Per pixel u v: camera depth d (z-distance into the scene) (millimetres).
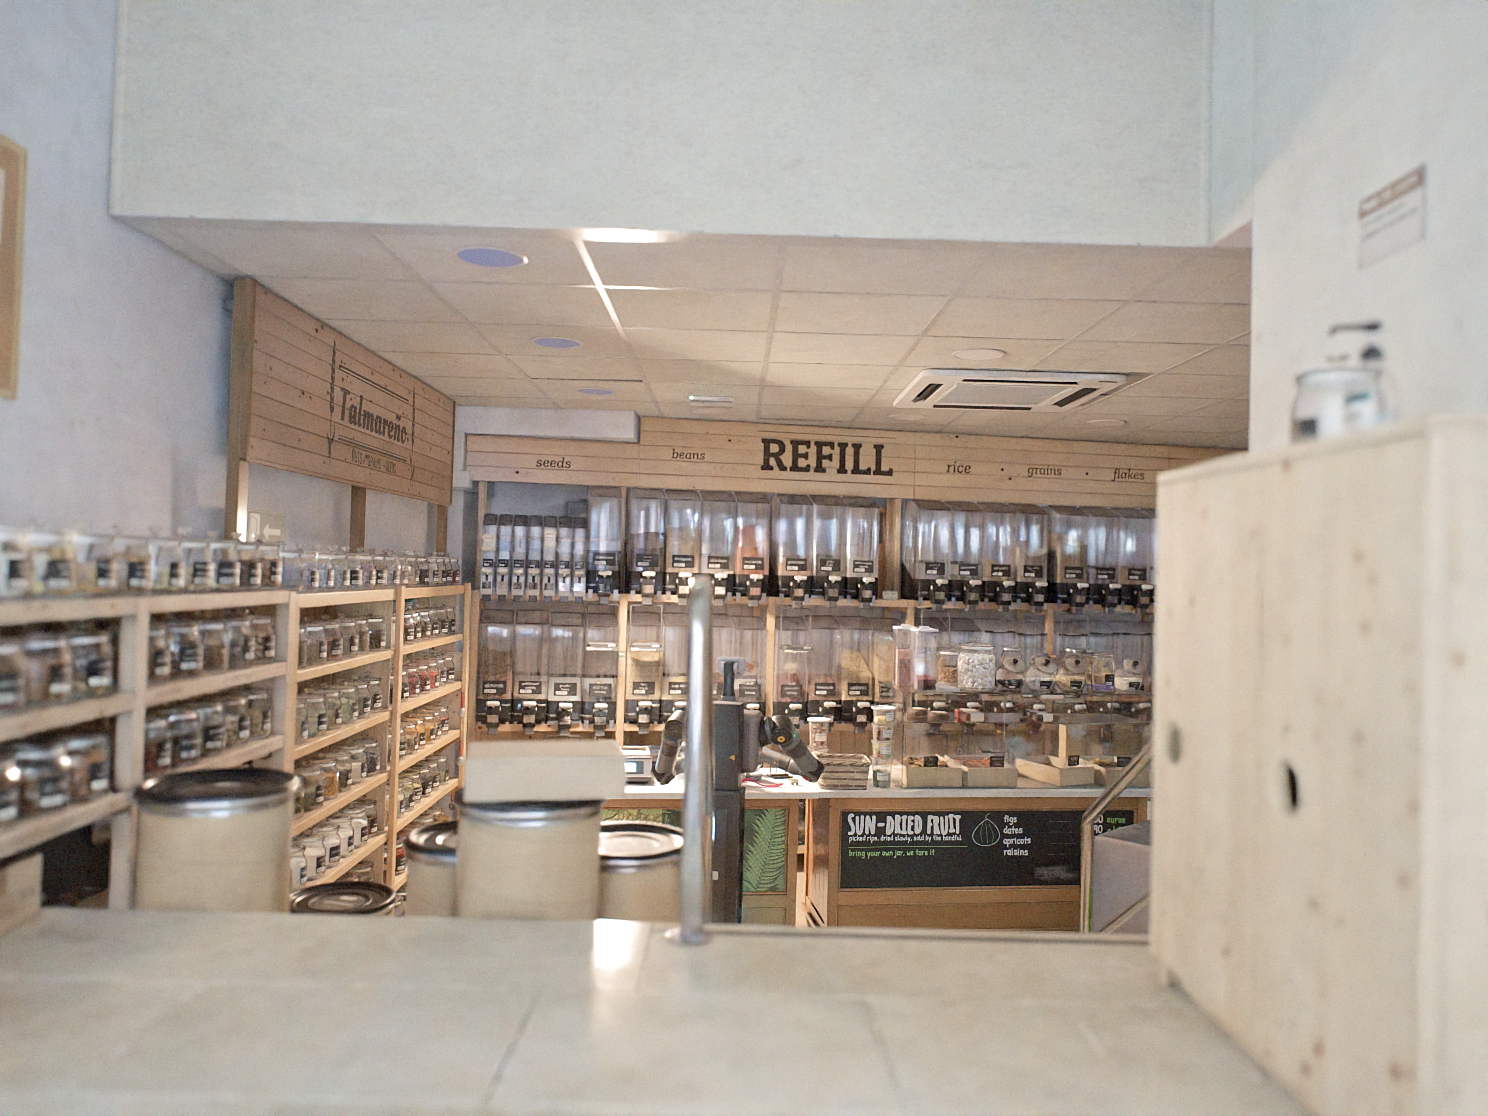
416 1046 1642
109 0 2876
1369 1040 1300
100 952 1993
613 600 6134
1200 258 3027
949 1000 1880
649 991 1880
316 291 3676
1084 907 3553
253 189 2901
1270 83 2601
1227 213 2813
